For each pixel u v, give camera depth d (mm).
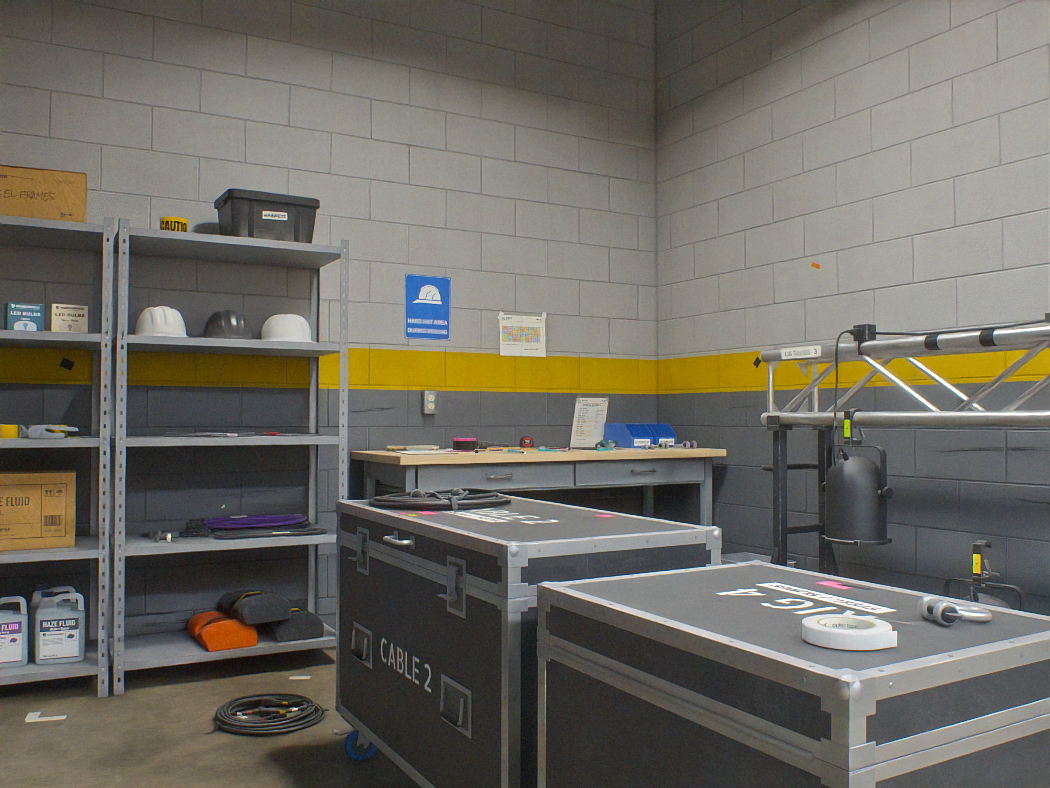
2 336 3283
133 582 3905
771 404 3646
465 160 4747
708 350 4936
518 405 4866
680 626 1402
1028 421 2689
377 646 2526
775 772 1206
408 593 2334
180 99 4050
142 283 3954
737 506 4718
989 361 3499
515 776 1862
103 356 3448
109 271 3465
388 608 2457
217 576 4079
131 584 3900
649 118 5351
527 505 2740
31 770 2686
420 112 4628
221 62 4143
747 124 4694
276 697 3310
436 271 4650
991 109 3501
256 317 4195
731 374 4774
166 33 4026
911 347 3056
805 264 4335
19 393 3708
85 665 3411
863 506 3172
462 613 2047
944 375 3671
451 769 2093
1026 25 3377
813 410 3775
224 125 4144
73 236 3530
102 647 3418
